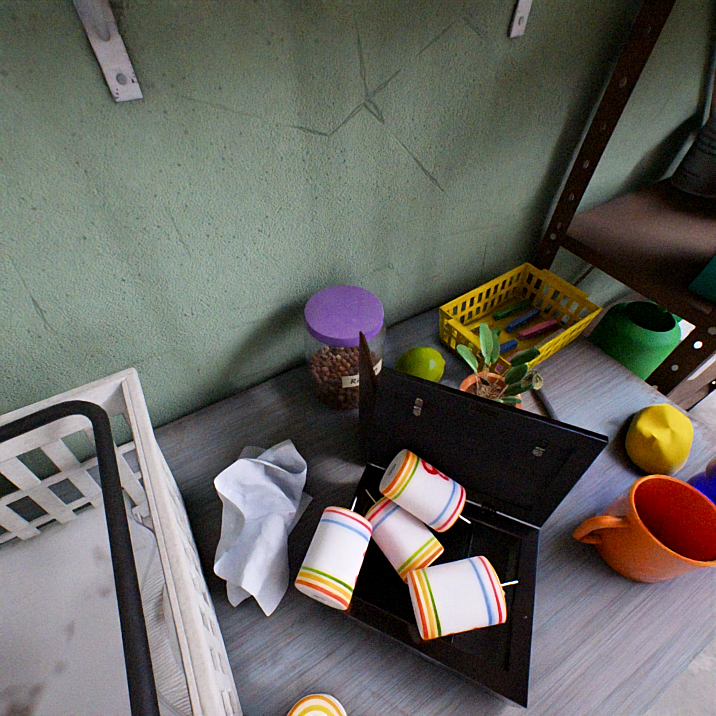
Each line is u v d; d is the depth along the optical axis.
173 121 0.318
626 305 0.910
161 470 0.280
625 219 0.682
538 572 0.408
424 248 0.580
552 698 0.344
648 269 0.587
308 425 0.528
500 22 0.408
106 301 0.388
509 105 0.485
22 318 0.359
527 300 0.669
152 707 0.187
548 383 0.571
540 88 0.493
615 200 0.727
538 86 0.489
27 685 0.338
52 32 0.256
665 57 0.576
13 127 0.275
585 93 0.540
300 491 0.445
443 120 0.450
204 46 0.298
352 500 0.414
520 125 0.516
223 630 0.377
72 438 0.479
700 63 0.629
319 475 0.481
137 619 0.209
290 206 0.423
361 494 0.419
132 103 0.298
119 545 0.233
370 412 0.400
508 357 0.601
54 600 0.377
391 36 0.361
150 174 0.335
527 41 0.439
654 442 0.467
